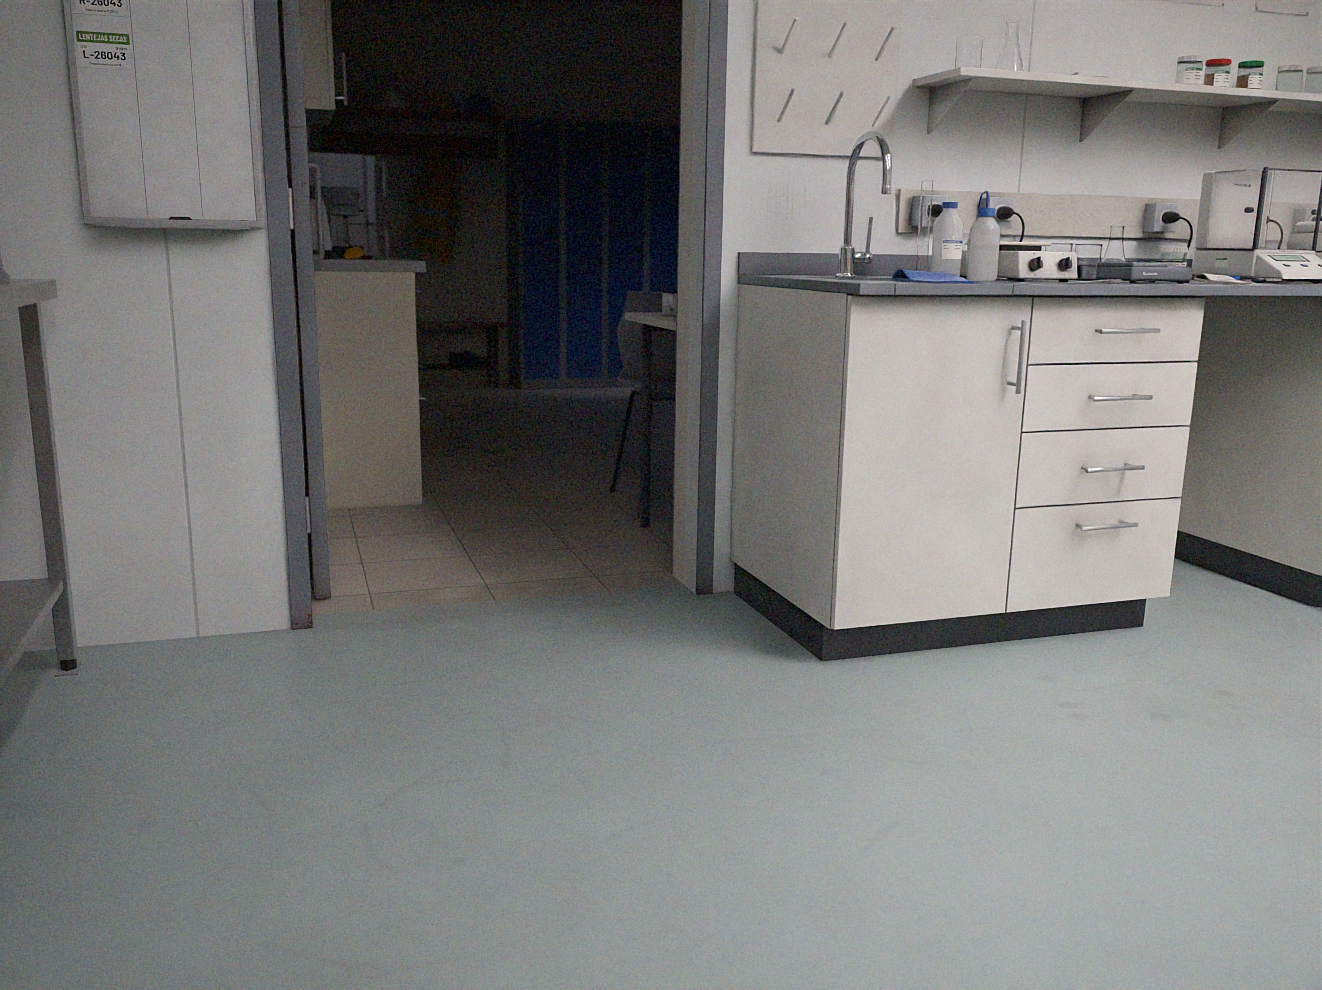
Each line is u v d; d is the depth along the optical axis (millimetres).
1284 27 3424
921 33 3058
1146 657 2759
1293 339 3174
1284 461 3226
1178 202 3423
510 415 6572
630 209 7704
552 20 7707
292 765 2117
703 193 2970
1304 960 1575
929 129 3111
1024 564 2737
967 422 2598
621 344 4368
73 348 2574
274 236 2646
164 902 1671
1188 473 3576
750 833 1895
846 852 1840
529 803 1986
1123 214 3371
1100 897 1722
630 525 3997
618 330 4355
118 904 1664
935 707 2434
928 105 3110
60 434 2604
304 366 2941
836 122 3020
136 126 2505
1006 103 3184
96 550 2683
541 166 7454
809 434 2669
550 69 7773
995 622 2834
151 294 2601
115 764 2110
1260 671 2677
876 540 2590
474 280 7920
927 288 2445
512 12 7614
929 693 2511
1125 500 2810
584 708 2400
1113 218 3363
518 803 1985
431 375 7969
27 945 1564
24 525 2622
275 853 1810
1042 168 3266
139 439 2660
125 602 2729
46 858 1785
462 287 7904
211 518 2750
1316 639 2909
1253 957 1580
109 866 1765
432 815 1939
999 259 2769
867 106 3038
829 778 2098
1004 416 2627
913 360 2518
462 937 1598
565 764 2138
